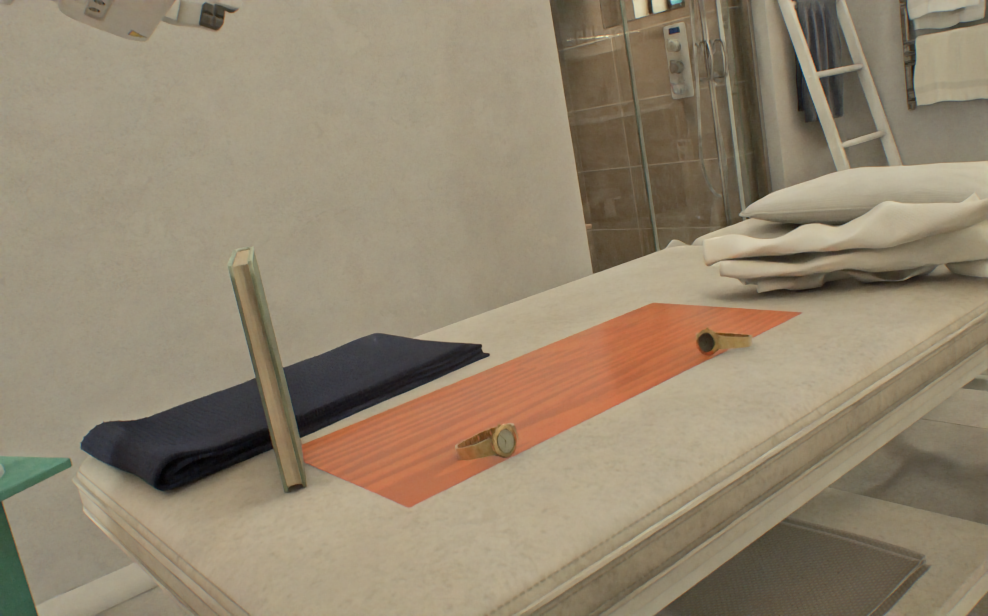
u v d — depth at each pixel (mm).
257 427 897
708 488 686
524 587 574
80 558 1915
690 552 670
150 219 1974
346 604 569
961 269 1066
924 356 897
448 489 708
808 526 1319
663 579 671
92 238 1899
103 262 1915
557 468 714
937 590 1136
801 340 931
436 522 654
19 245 1810
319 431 916
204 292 2060
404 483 735
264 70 2128
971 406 2184
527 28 2650
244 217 2113
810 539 1273
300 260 2212
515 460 742
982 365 1127
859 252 1068
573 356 1019
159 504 815
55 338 1862
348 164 2285
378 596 569
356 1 2278
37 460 1089
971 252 1039
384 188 2358
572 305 1287
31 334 1832
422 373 1031
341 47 2256
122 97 1924
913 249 1055
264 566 647
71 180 1867
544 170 2721
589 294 1341
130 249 1950
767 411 771
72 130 1863
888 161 3650
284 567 637
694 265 1414
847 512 1372
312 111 2213
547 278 2751
